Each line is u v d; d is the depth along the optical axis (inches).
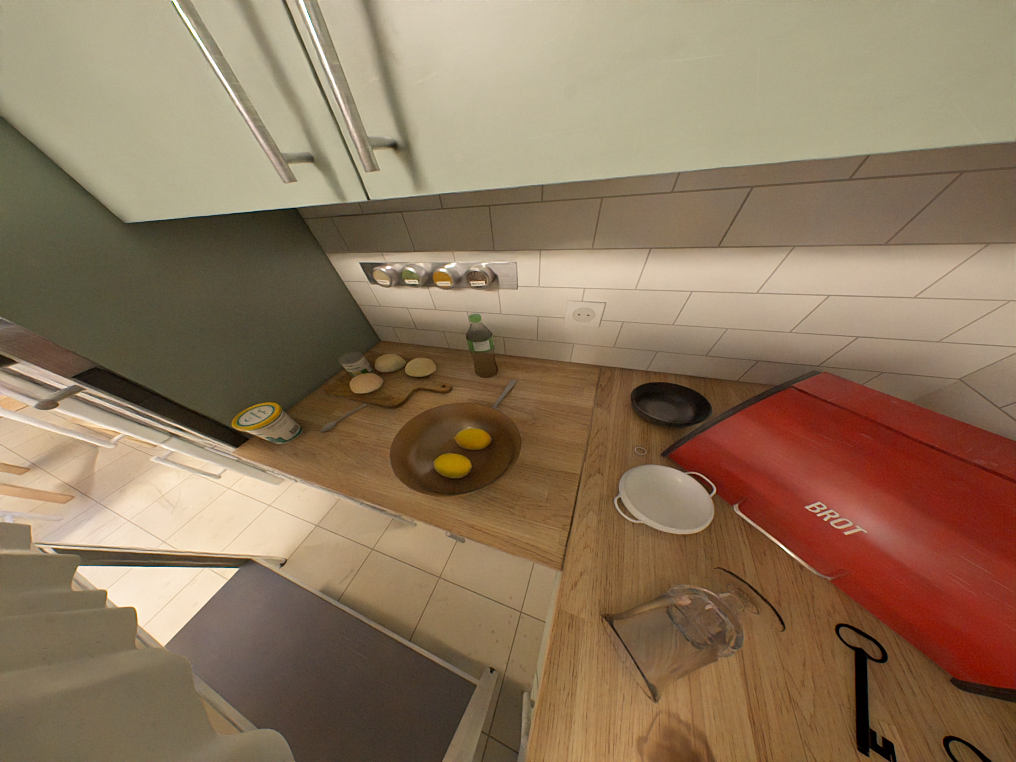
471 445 21.51
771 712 11.26
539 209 19.47
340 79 6.88
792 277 18.18
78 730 10.39
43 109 11.96
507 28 6.30
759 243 17.23
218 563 36.22
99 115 11.36
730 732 10.98
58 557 19.05
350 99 7.20
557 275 23.23
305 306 28.81
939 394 21.12
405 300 31.61
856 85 5.55
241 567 38.90
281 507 54.26
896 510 12.32
